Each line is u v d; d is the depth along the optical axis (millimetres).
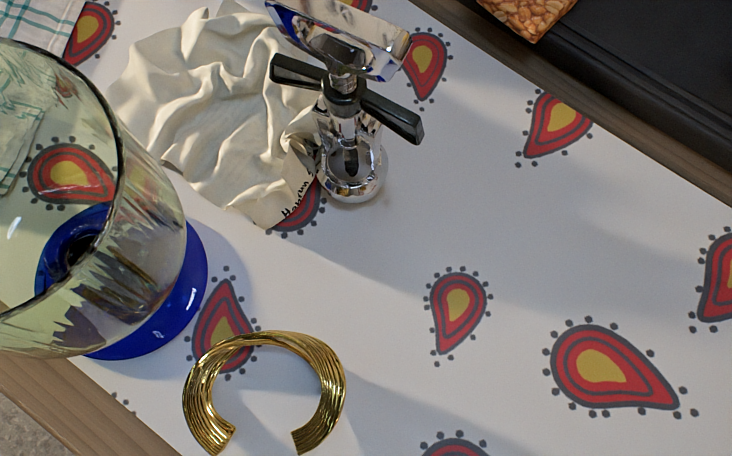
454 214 412
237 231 412
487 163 420
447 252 406
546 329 393
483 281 401
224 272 406
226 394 388
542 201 413
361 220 412
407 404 384
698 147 414
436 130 426
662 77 409
